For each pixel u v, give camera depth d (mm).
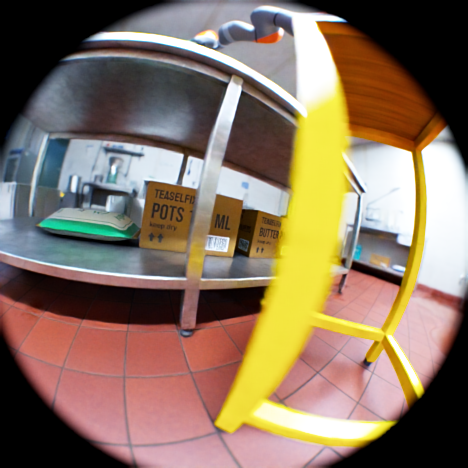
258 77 285
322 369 279
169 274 348
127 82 266
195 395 198
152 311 450
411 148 179
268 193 4366
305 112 78
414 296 838
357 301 778
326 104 68
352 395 161
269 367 94
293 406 177
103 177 2203
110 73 194
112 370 183
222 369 285
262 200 4311
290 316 88
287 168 943
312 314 81
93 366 165
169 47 162
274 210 4597
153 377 213
